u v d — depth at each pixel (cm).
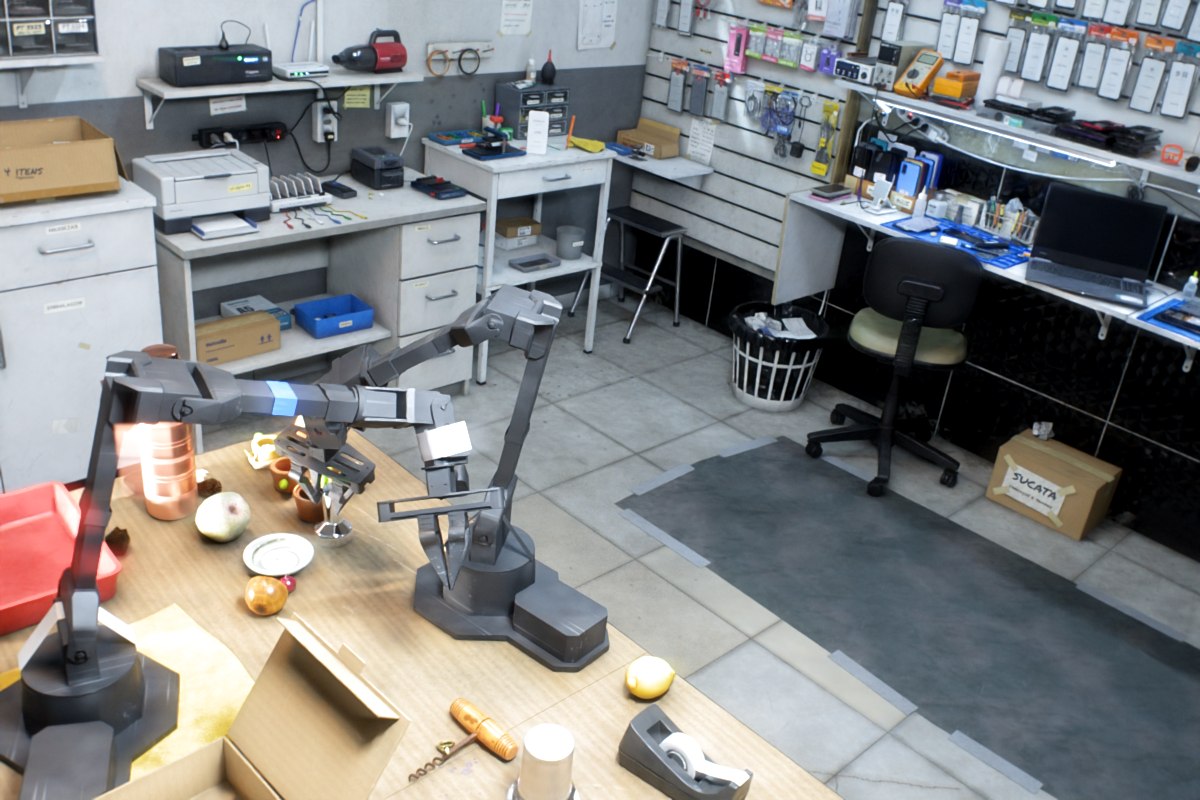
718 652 286.9
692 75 450.3
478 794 120.8
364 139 384.9
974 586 326.8
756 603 308.1
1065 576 337.1
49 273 282.6
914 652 295.2
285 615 144.6
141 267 301.0
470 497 341.9
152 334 310.1
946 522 358.8
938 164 384.2
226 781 118.0
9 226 270.9
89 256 288.4
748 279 464.7
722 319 481.2
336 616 145.6
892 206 379.0
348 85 346.8
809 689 277.4
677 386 430.6
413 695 133.8
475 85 409.3
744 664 283.6
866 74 360.6
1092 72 337.1
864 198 392.7
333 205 350.5
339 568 155.1
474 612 146.9
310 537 161.1
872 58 374.2
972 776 255.1
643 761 124.0
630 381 430.0
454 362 391.1
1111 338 356.3
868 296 349.9
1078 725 274.8
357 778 104.9
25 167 273.1
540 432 384.7
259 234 319.0
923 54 355.3
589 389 419.7
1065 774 258.4
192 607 143.9
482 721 127.4
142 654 133.2
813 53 401.1
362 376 138.9
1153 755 267.3
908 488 376.8
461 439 129.5
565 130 428.3
